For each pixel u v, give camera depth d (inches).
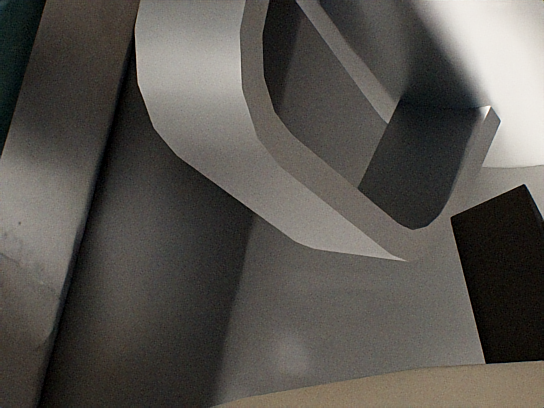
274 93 12.12
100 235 12.51
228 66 7.57
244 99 7.58
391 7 9.04
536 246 2.65
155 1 7.85
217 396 11.24
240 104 7.62
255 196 8.61
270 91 12.15
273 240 11.54
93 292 12.30
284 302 11.26
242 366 11.23
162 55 7.82
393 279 10.83
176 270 11.93
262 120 7.72
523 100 9.72
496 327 2.51
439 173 9.64
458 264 10.60
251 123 7.66
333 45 10.18
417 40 9.30
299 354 11.00
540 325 2.46
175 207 12.20
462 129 9.79
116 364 11.88
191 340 11.58
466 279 2.68
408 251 9.10
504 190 10.64
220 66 7.60
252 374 11.15
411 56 9.50
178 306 11.78
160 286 11.95
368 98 10.92
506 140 10.16
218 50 7.59
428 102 10.01
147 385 11.63
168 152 12.48
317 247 9.40
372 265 10.97
